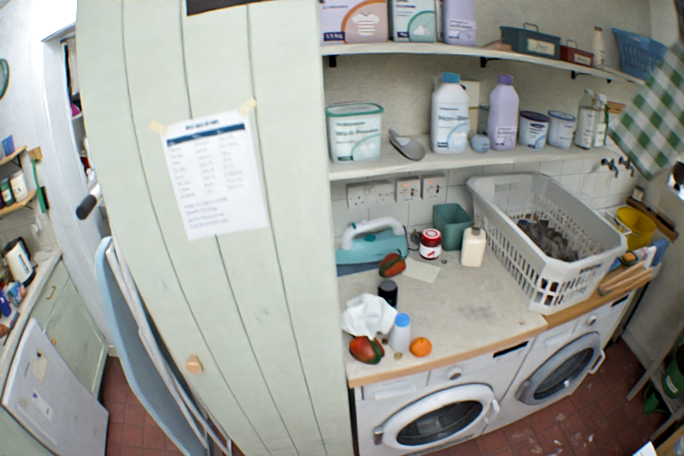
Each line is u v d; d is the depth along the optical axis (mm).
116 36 386
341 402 959
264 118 524
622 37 1023
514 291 1108
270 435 1011
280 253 654
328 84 1086
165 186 540
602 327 1195
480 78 1165
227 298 683
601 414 1373
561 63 908
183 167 531
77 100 1596
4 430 497
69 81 1380
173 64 443
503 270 1163
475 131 1170
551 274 891
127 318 765
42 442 720
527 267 1085
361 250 1246
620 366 1618
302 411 951
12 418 598
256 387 851
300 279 694
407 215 1395
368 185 1256
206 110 495
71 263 1498
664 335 1394
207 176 549
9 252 1015
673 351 1245
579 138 1144
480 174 1368
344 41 870
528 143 1112
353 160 1009
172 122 490
